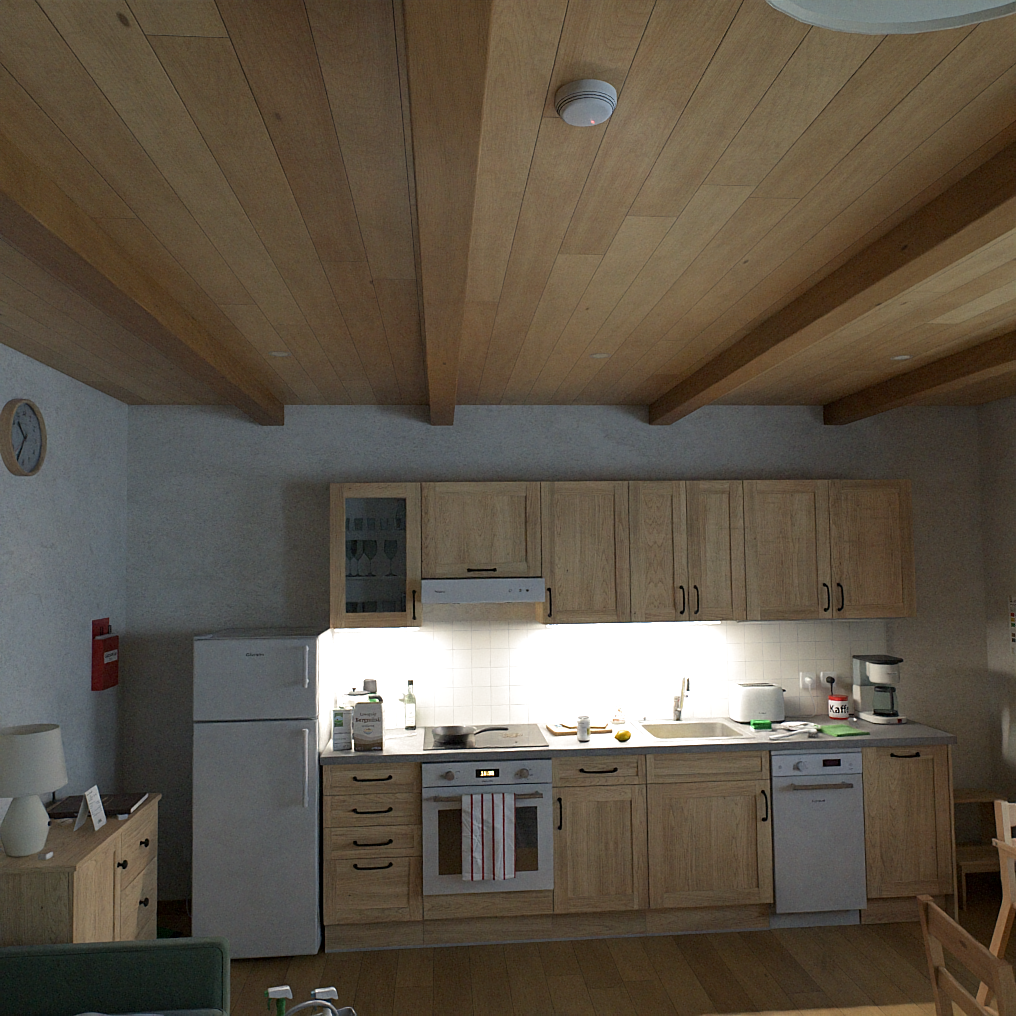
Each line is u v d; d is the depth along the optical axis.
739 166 1.794
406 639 4.481
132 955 2.628
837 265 2.424
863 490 4.394
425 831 3.830
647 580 4.282
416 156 1.493
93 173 1.785
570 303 2.756
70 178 1.807
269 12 1.267
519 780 3.877
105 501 4.132
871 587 4.376
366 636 4.465
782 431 4.723
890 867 4.047
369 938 3.887
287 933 3.753
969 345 3.397
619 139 1.670
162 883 4.320
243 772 3.777
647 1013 3.319
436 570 4.191
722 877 3.978
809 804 4.012
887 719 4.341
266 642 3.817
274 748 3.793
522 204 1.973
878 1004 3.362
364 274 2.446
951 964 3.678
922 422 4.793
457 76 1.246
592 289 2.613
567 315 2.893
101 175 1.795
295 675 3.819
